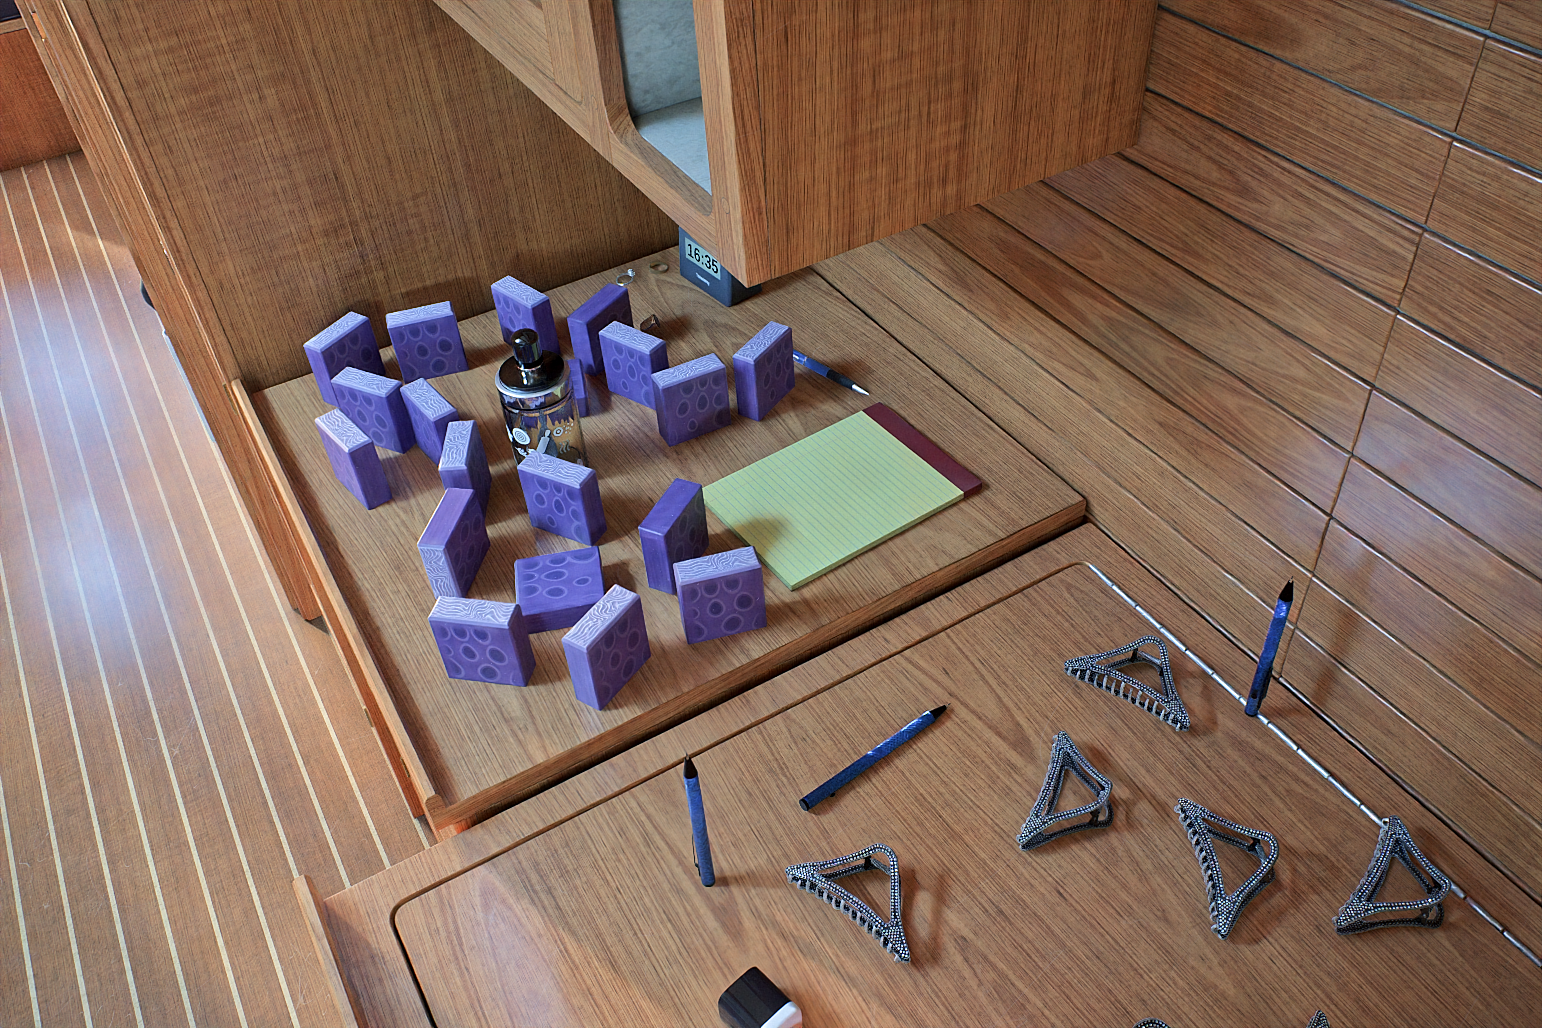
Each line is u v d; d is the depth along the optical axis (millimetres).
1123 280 989
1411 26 697
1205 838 879
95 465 2471
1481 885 869
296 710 1995
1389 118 731
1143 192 931
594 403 1282
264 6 1127
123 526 2335
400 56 1213
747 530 1123
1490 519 777
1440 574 827
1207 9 815
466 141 1295
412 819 1835
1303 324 847
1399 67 713
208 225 1210
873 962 851
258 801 1872
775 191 769
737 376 1222
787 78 728
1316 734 967
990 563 1120
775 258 799
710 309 1395
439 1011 842
